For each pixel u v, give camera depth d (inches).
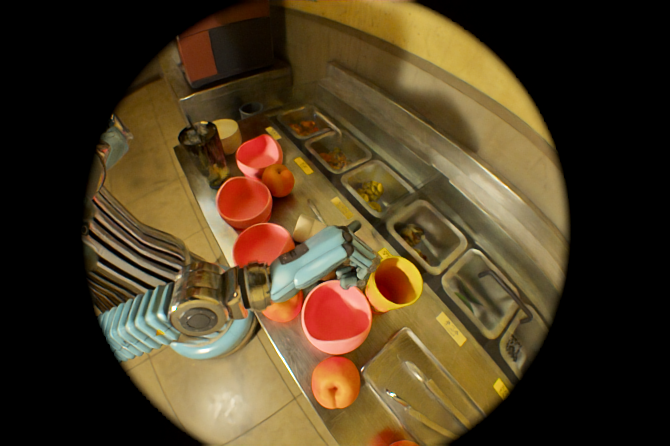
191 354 34.09
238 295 9.23
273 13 33.64
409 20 18.15
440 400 13.03
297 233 17.51
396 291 16.33
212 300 8.65
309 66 34.64
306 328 13.76
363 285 12.17
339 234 10.85
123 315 8.49
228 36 29.06
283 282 9.87
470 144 20.54
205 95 33.03
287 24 32.72
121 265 15.81
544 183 16.10
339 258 10.01
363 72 26.66
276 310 13.80
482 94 16.92
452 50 16.92
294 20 30.84
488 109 17.33
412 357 15.02
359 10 21.60
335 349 12.77
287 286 9.87
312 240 11.47
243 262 17.40
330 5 24.07
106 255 14.15
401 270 14.74
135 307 8.80
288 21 32.06
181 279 9.22
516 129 16.03
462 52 16.29
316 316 15.98
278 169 20.05
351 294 16.35
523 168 17.25
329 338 15.24
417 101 22.91
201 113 34.85
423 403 13.44
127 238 17.15
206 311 8.64
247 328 39.50
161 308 8.54
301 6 27.87
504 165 18.67
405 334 15.83
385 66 23.62
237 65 33.60
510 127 16.50
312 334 14.91
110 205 15.48
